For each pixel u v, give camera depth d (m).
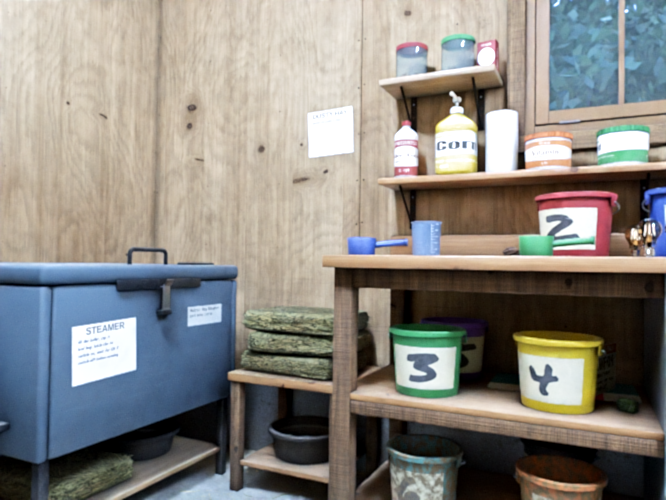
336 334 1.690
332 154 2.379
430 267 1.522
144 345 1.802
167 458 2.078
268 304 2.502
